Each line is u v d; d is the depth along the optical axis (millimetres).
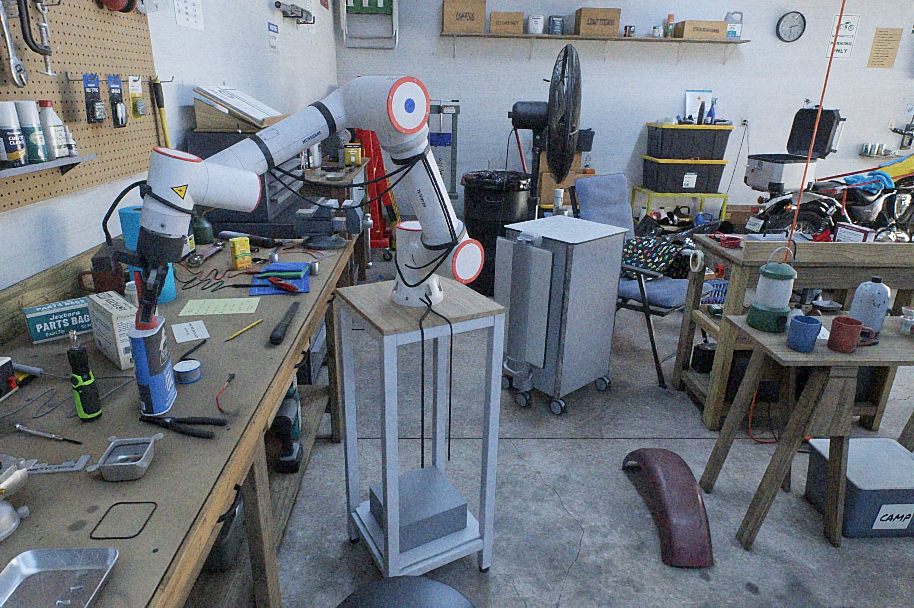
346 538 2052
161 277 1057
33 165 1351
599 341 2953
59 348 1379
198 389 1208
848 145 6682
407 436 2662
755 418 2877
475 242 1483
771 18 6193
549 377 2847
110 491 902
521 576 1909
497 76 6300
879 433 2772
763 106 6501
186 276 1913
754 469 2483
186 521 843
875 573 1953
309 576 1890
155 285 1016
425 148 1302
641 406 2963
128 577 746
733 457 2562
